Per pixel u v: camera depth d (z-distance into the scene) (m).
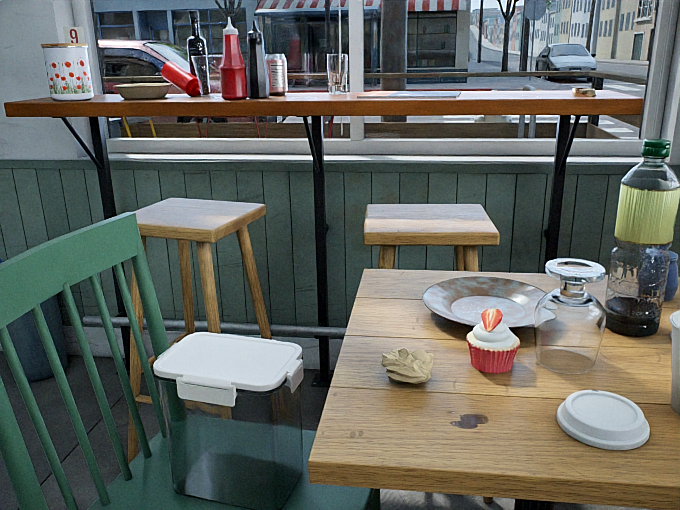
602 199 1.965
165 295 2.317
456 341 0.891
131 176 2.180
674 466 0.618
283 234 2.166
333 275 2.189
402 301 1.037
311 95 1.859
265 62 1.764
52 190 2.244
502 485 0.616
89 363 0.981
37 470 1.782
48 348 0.904
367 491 1.007
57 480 0.898
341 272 2.180
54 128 2.169
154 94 1.826
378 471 0.630
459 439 0.667
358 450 0.652
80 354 2.460
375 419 0.706
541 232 2.029
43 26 2.056
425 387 0.771
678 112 1.853
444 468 0.621
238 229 1.599
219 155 2.186
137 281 1.123
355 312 0.997
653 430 0.676
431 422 0.698
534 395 0.749
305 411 2.050
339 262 2.169
